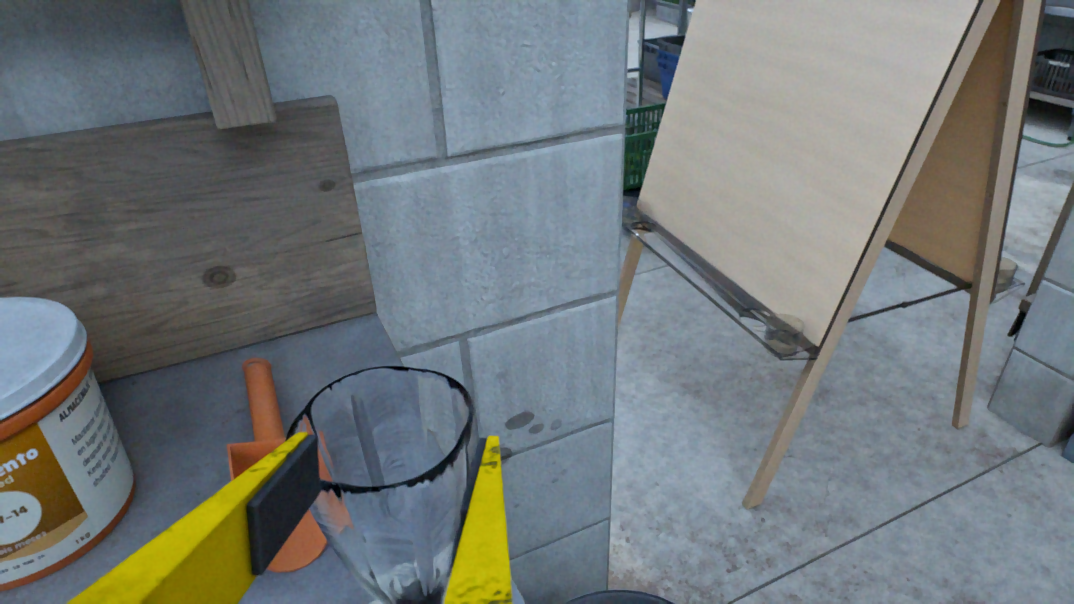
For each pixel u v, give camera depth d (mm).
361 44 555
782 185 1429
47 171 473
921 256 1641
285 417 522
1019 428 1744
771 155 1458
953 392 1872
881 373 1948
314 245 584
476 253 699
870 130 1238
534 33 614
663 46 3395
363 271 616
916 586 1374
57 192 482
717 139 1614
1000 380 1759
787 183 1417
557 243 739
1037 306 1623
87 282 518
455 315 725
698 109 1677
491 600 93
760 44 1486
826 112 1326
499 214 689
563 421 880
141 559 101
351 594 392
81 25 469
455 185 652
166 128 492
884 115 1212
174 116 520
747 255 1524
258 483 127
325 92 560
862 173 1253
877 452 1688
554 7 611
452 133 625
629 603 851
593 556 1061
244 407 533
